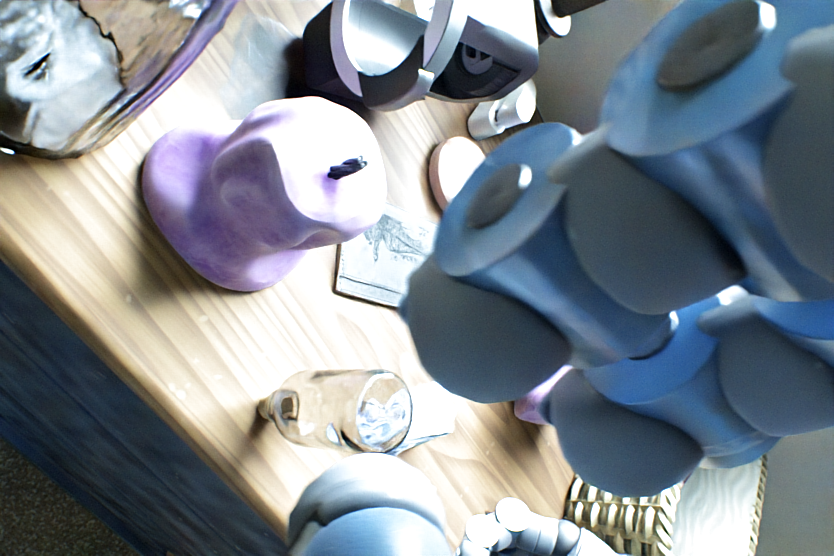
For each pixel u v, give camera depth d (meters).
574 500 0.542
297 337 0.361
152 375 0.297
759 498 0.639
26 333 0.402
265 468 0.335
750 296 0.070
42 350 0.411
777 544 0.897
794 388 0.067
